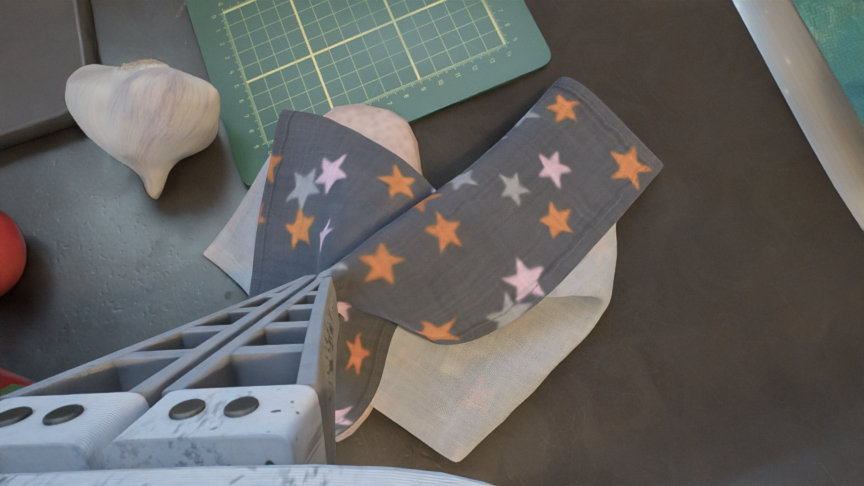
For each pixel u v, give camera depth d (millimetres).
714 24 235
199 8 265
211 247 236
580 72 237
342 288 158
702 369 202
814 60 224
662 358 205
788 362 199
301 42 253
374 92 243
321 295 122
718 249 212
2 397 67
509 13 244
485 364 199
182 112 206
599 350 208
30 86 266
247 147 243
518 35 241
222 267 233
